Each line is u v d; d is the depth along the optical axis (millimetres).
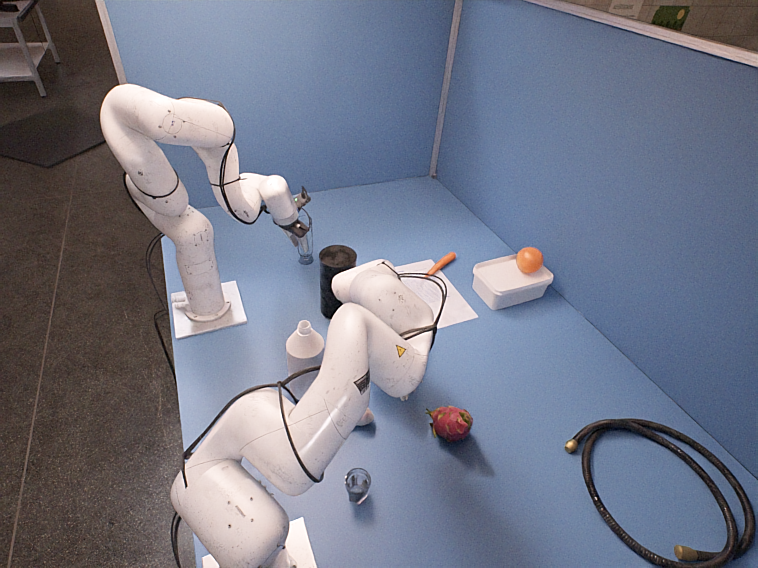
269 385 637
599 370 1196
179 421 1941
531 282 1357
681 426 1078
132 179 929
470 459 975
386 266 942
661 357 1142
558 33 1226
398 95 1716
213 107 910
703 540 878
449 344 1231
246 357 1148
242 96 1491
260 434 586
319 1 1409
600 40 1114
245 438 594
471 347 1228
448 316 1316
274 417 598
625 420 1060
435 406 1073
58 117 4280
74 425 1893
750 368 951
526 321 1323
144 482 1732
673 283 1071
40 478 1716
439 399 1089
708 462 1009
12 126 4056
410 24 1568
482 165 1666
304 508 872
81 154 3776
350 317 641
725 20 2514
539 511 899
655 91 1015
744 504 926
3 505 1634
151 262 2751
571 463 984
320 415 584
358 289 804
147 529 1606
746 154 876
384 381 680
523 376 1163
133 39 1278
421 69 1688
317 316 1279
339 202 1777
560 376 1171
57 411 1937
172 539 723
